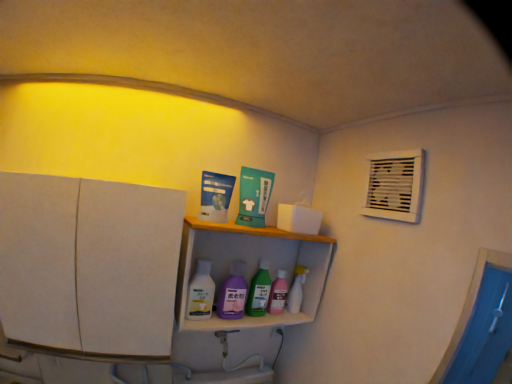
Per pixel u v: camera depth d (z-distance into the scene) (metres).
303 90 0.722
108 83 0.741
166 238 0.693
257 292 0.932
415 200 0.578
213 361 1.103
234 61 0.613
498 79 0.225
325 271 0.954
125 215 0.641
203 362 1.085
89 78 0.703
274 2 0.335
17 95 0.605
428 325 0.498
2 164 0.640
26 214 0.533
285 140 1.034
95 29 0.429
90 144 0.768
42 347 0.606
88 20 0.383
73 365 0.860
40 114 0.667
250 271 1.067
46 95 0.658
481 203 0.381
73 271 0.609
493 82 0.247
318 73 0.588
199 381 0.967
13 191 0.506
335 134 0.985
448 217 0.486
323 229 1.037
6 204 0.502
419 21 0.237
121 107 0.781
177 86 0.829
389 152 0.675
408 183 0.617
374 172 0.744
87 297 0.634
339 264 0.916
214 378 1.006
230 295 0.879
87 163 0.777
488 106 0.315
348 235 0.886
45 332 0.594
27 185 0.521
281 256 1.111
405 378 0.516
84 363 0.878
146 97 0.805
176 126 0.867
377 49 0.388
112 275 0.653
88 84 0.714
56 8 0.300
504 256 0.304
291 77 0.652
